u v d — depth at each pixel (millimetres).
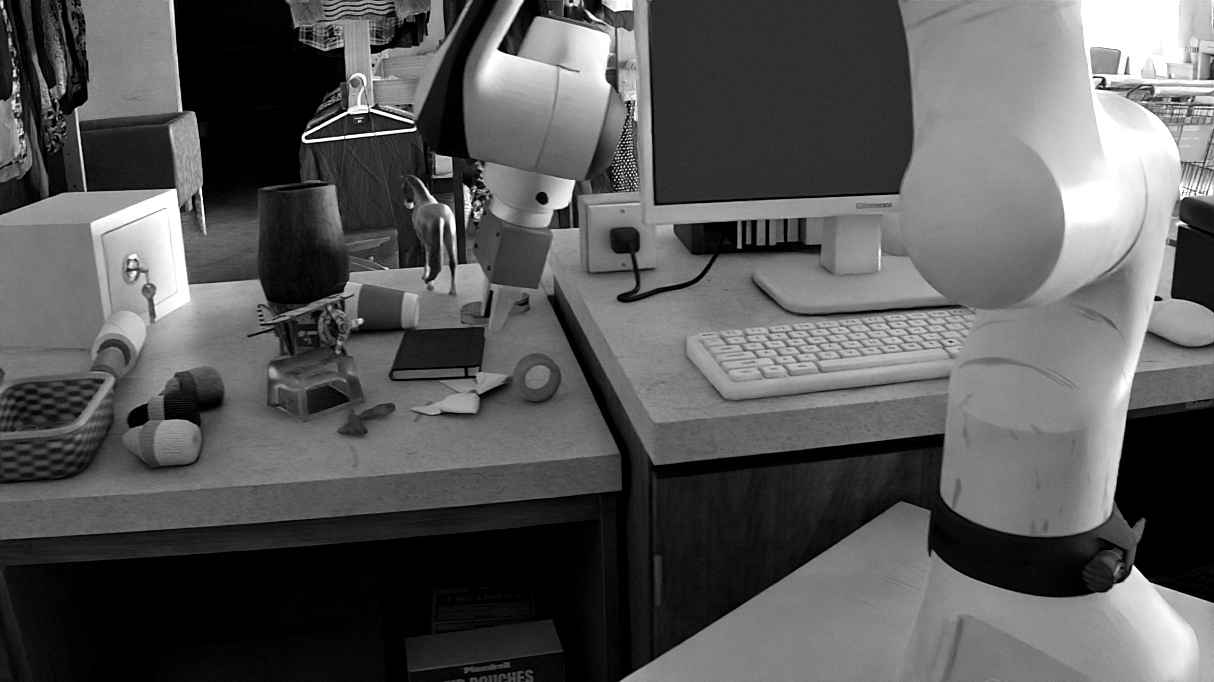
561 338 1366
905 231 552
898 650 744
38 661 1044
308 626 1419
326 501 988
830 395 964
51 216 1368
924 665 667
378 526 1050
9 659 994
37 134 3963
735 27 1161
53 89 4201
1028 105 518
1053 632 606
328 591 1507
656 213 1191
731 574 985
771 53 1174
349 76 3698
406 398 1177
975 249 513
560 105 914
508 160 938
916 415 960
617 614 1114
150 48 6485
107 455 1035
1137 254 592
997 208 502
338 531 1044
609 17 3632
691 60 1161
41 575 1088
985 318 658
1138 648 594
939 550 658
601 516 1077
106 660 1273
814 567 861
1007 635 618
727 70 1170
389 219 3764
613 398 1110
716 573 982
